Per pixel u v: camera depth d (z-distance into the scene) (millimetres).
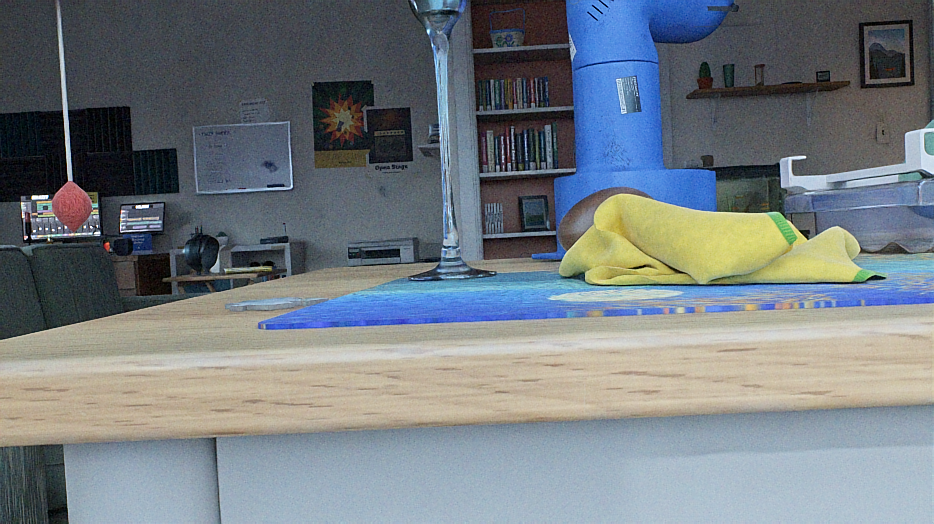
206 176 5649
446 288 441
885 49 4490
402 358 240
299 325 294
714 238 345
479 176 4598
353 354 241
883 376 236
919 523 289
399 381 240
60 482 1449
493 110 4581
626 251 390
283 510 295
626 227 404
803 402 238
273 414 242
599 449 291
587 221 600
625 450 291
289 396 242
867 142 4526
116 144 5655
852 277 332
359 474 294
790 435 289
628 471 291
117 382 243
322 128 5625
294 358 242
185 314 386
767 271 348
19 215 5708
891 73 4494
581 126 763
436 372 240
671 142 4536
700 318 262
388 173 5623
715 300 297
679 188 737
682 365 238
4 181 5673
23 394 244
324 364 241
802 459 289
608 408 239
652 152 749
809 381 237
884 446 288
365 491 294
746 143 4544
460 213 4603
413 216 5632
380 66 5599
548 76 4887
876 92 4514
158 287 5301
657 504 291
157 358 244
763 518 290
